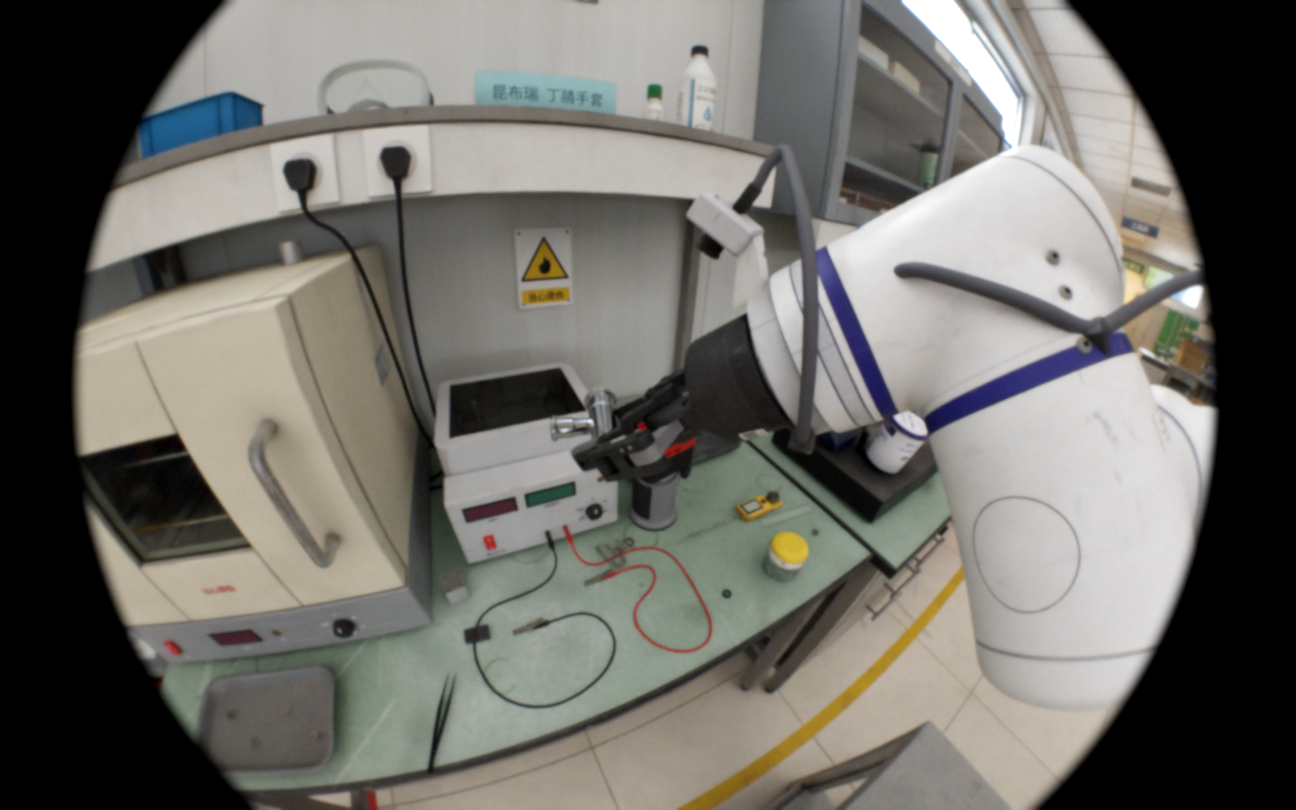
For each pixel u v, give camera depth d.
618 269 0.839
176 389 0.168
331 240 0.534
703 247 0.194
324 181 0.320
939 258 0.116
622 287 0.866
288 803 0.268
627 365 0.979
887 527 0.613
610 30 0.568
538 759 0.741
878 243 0.136
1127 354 0.070
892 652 1.011
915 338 0.127
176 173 0.215
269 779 0.181
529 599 0.476
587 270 0.806
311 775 0.207
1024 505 0.087
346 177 0.337
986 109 0.810
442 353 0.739
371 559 0.321
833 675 0.969
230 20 0.249
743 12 0.639
